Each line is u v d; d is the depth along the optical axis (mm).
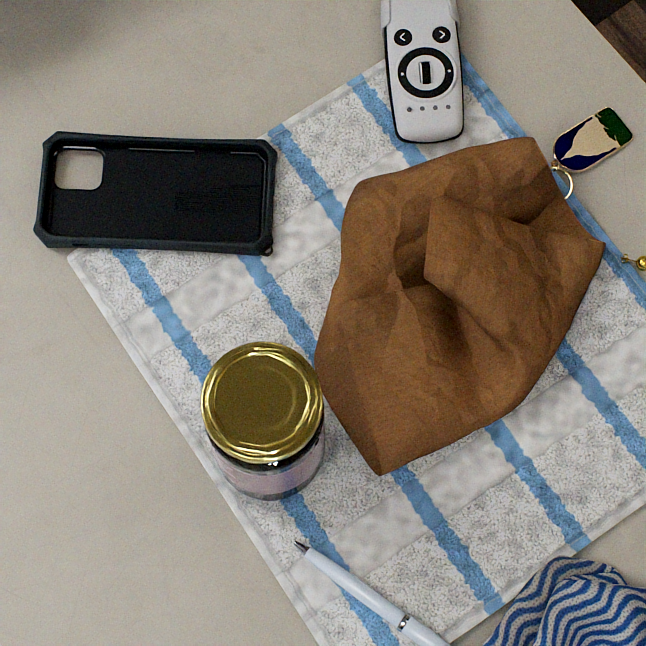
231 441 729
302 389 739
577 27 949
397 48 918
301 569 829
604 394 862
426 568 829
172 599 828
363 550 832
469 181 859
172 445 858
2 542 840
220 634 822
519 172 857
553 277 857
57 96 935
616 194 910
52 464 855
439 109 903
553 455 850
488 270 835
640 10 1998
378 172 911
